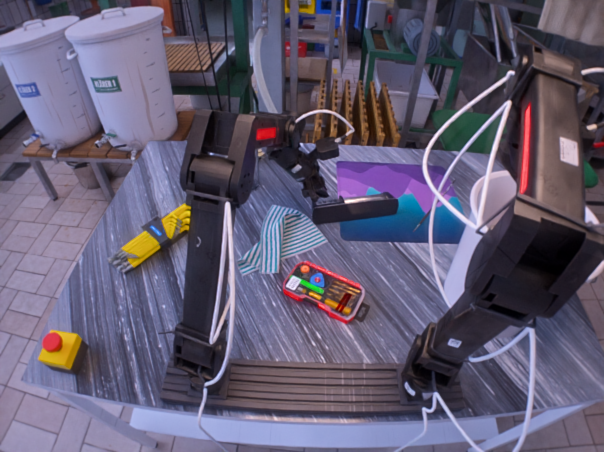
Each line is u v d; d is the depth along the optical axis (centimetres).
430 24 158.0
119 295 73.0
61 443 109.4
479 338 37.0
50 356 56.0
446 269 80.2
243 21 206.3
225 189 42.9
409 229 89.2
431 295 75.0
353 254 83.2
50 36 139.0
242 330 68.4
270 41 163.5
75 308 69.7
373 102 165.1
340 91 328.3
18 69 141.8
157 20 144.4
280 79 177.8
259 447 116.5
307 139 197.7
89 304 70.8
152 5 383.2
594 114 202.9
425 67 389.1
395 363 60.9
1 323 143.9
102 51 136.2
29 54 138.5
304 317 70.9
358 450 115.9
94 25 136.9
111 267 78.4
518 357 63.5
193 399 55.2
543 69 31.6
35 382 56.7
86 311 69.4
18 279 163.8
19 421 112.9
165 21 397.3
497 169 110.2
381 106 177.9
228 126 45.1
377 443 99.1
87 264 78.7
